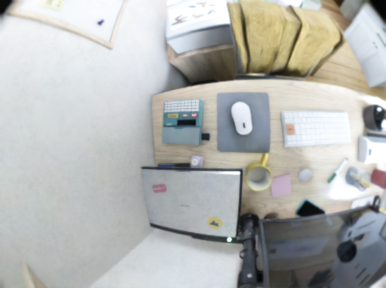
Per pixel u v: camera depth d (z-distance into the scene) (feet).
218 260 1.245
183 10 1.364
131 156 1.583
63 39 0.504
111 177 1.276
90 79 0.940
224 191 1.130
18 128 0.378
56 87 0.630
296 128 1.188
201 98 1.580
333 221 0.675
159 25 1.888
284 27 0.710
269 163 1.403
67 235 0.689
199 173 1.188
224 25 1.264
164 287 0.878
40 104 0.528
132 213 1.528
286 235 0.773
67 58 0.634
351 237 0.387
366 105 0.684
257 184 1.355
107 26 0.869
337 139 0.974
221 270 1.084
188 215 1.284
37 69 0.406
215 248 1.465
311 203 1.206
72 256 0.655
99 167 1.136
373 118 0.539
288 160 1.316
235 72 2.720
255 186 1.305
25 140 0.446
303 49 0.897
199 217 1.245
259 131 1.390
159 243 1.600
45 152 0.618
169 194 1.325
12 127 0.326
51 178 0.659
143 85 1.736
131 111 1.558
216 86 1.496
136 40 1.423
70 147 0.840
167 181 1.312
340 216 0.680
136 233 1.541
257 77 2.073
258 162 1.344
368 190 0.771
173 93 1.695
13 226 0.247
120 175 1.401
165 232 1.868
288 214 1.360
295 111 1.187
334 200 1.082
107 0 0.653
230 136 1.512
